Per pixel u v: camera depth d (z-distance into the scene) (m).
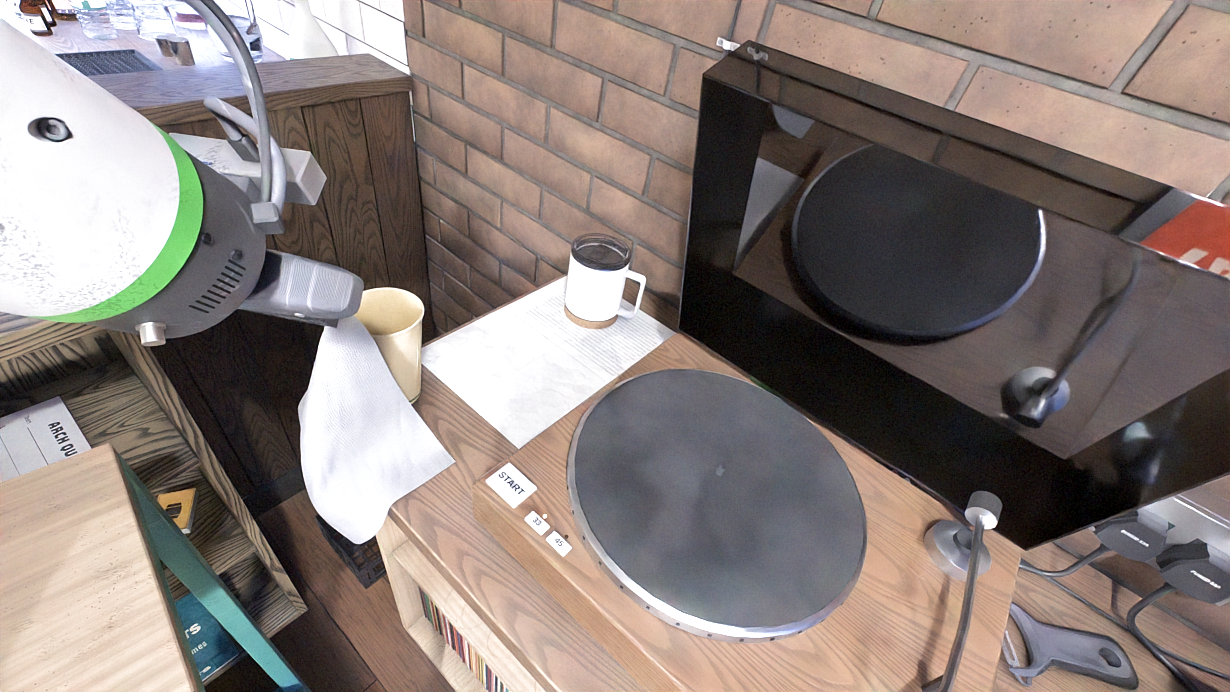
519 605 0.500
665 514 0.479
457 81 0.990
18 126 0.168
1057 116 0.483
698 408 0.583
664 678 0.407
